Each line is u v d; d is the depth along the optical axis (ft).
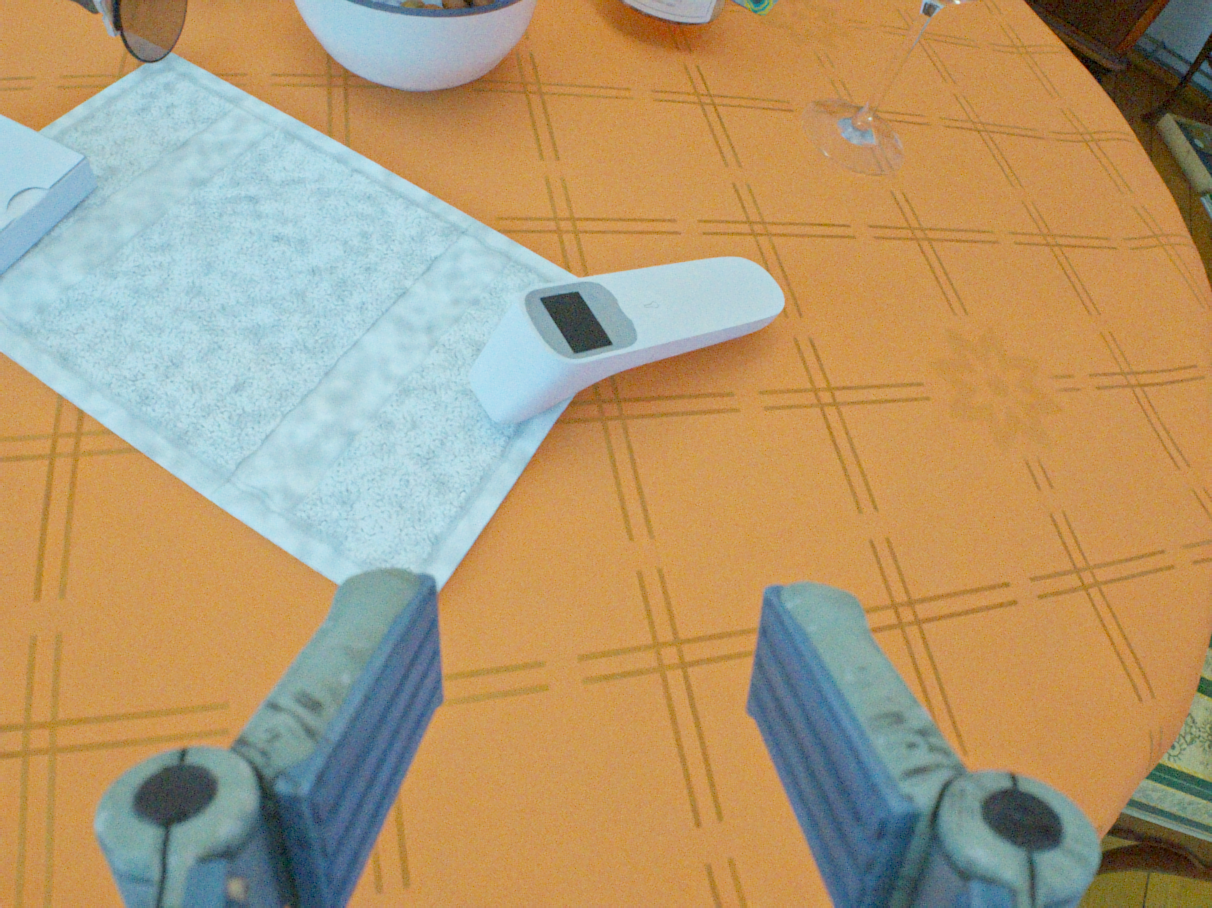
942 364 1.255
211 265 1.018
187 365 0.939
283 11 1.330
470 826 0.775
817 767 0.287
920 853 0.239
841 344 1.223
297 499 0.889
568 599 0.919
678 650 0.918
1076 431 1.255
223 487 0.876
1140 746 0.980
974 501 1.130
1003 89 1.777
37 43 1.170
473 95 1.321
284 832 0.238
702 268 1.083
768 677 0.351
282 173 1.124
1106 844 3.511
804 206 1.370
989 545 1.097
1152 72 7.941
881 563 1.041
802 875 0.814
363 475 0.923
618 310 0.963
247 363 0.959
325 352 0.992
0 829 0.668
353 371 0.988
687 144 1.381
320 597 0.855
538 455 1.004
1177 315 1.476
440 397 0.998
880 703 0.274
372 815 0.289
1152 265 1.550
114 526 0.837
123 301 0.961
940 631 1.009
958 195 1.504
